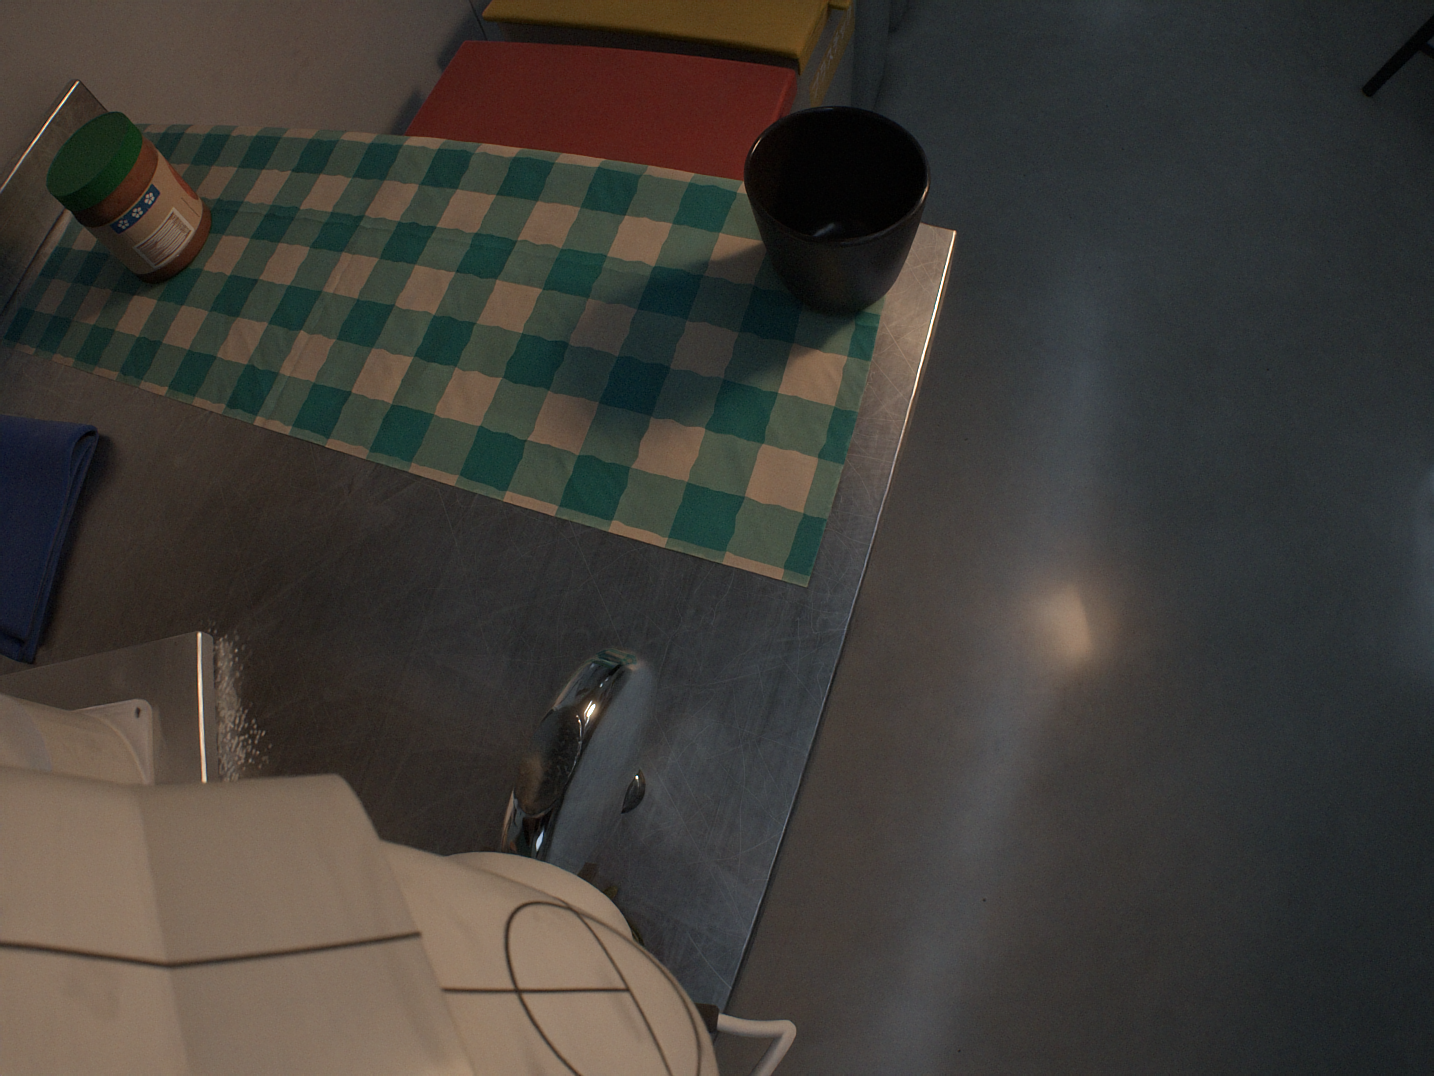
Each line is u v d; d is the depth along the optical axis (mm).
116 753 386
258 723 421
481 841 390
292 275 514
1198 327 1369
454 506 447
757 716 396
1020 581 1269
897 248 392
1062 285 1421
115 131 446
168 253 511
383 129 1033
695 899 372
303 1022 71
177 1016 65
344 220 523
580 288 480
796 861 1178
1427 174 1429
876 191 437
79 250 561
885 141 405
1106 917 1098
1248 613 1208
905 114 1578
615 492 438
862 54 1332
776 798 383
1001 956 1101
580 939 123
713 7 938
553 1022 103
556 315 477
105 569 463
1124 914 1096
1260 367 1333
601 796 317
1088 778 1165
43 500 472
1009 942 1106
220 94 757
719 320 463
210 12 701
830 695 404
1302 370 1322
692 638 411
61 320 538
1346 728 1128
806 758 388
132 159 450
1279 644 1186
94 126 453
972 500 1317
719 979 360
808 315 459
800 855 1180
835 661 400
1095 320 1393
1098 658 1218
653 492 436
